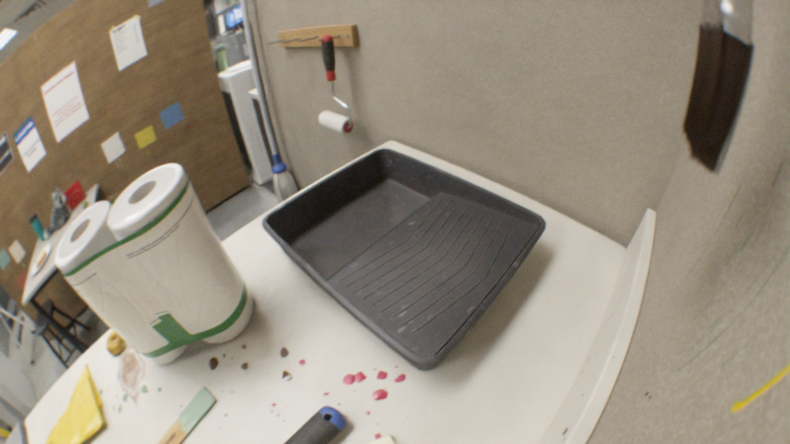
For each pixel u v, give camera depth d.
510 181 0.584
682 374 0.099
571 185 0.488
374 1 0.537
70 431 0.147
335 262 0.455
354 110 0.800
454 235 0.432
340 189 0.538
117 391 0.257
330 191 0.523
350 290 0.379
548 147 0.483
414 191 0.572
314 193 0.499
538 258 0.443
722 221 0.122
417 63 0.573
